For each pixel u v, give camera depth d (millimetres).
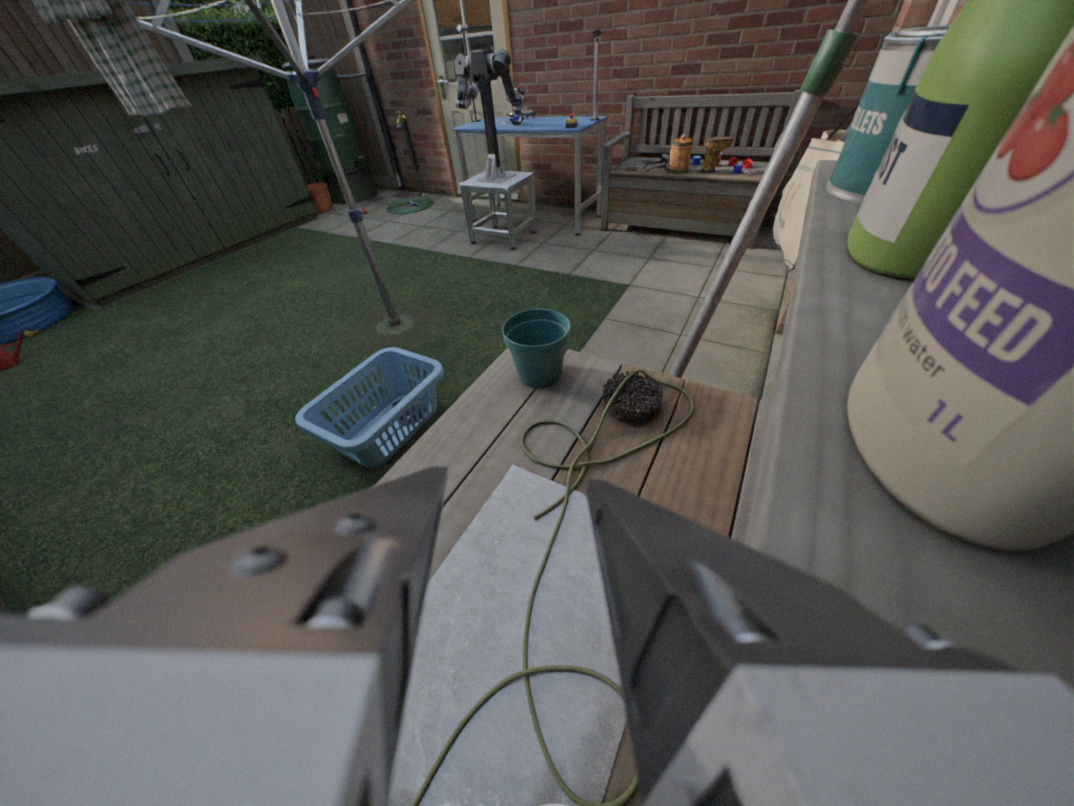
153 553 1448
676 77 2897
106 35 1180
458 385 2017
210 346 2494
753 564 70
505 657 384
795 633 53
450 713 356
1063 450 87
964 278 100
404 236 3669
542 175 3854
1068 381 82
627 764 323
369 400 1986
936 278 112
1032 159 86
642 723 65
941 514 112
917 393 113
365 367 1791
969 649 54
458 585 439
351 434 1789
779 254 2800
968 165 183
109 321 2864
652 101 3014
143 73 1194
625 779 317
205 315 2814
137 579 1379
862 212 238
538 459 555
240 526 1504
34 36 2976
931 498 113
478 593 431
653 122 3100
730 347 2068
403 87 3997
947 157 185
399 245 3513
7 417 2120
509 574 443
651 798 59
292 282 3112
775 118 2737
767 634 54
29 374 2421
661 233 3242
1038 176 84
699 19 2651
